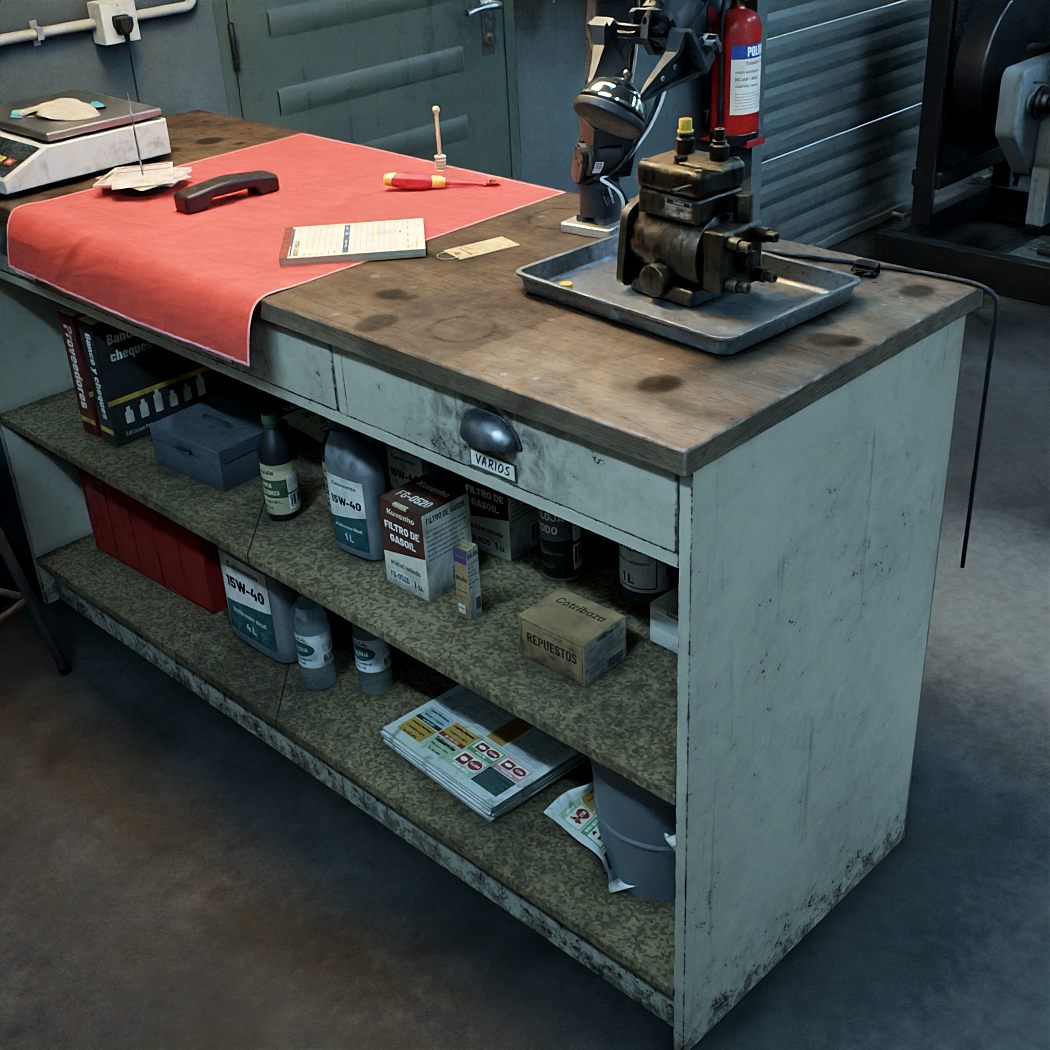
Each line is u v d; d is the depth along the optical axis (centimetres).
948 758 239.1
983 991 194.8
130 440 260.5
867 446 169.4
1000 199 493.9
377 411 179.0
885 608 188.6
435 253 197.6
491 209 214.8
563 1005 196.2
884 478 175.6
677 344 163.4
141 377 257.8
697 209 166.6
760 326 159.5
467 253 196.6
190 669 263.6
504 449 160.5
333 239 201.2
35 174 234.4
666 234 171.5
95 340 248.3
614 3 181.4
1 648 283.6
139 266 202.5
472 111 350.7
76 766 248.7
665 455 141.0
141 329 217.4
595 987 198.7
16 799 241.5
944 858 218.0
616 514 153.4
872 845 213.4
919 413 176.9
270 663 253.4
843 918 208.0
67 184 240.6
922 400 176.4
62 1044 194.4
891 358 166.6
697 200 166.4
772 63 426.3
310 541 224.4
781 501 158.2
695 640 154.1
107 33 268.4
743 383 152.6
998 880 213.3
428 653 194.8
